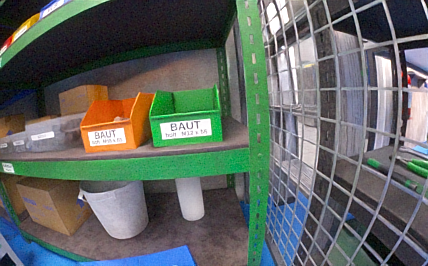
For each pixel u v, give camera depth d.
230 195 0.790
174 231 0.559
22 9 0.292
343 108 0.322
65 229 0.434
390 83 0.813
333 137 0.247
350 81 0.309
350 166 0.257
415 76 0.741
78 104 0.537
